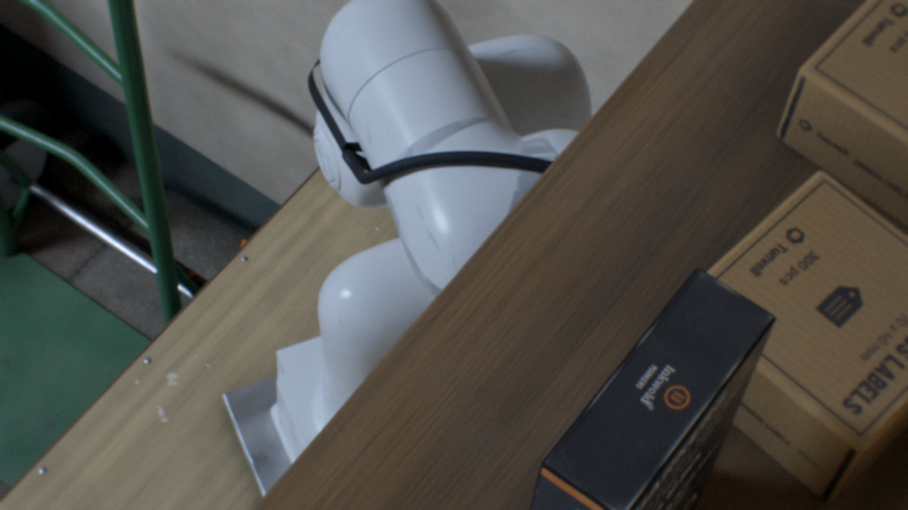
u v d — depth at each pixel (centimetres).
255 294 154.1
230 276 155.0
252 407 146.3
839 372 64.7
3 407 229.1
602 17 162.5
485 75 105.0
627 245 73.0
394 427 68.0
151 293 240.1
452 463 67.3
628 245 73.0
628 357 53.7
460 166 90.9
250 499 143.8
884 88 71.8
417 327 70.5
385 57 94.8
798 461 66.7
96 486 143.7
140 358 150.2
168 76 225.5
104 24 226.2
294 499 66.2
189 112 229.2
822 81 71.9
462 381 69.3
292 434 139.9
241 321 152.6
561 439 52.2
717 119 76.7
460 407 68.6
